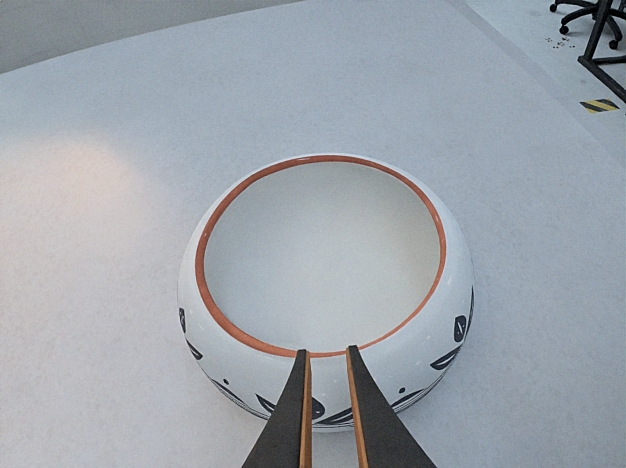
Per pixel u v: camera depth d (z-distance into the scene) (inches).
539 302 12.33
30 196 17.52
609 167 15.75
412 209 12.74
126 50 26.05
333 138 18.08
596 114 73.65
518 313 12.17
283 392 5.22
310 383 6.04
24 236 15.95
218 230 12.51
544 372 10.95
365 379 5.37
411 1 27.15
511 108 18.61
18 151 19.93
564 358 11.13
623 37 93.64
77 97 22.74
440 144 17.31
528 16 101.99
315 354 7.94
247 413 11.00
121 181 17.51
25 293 14.11
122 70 24.22
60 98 22.94
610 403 10.15
